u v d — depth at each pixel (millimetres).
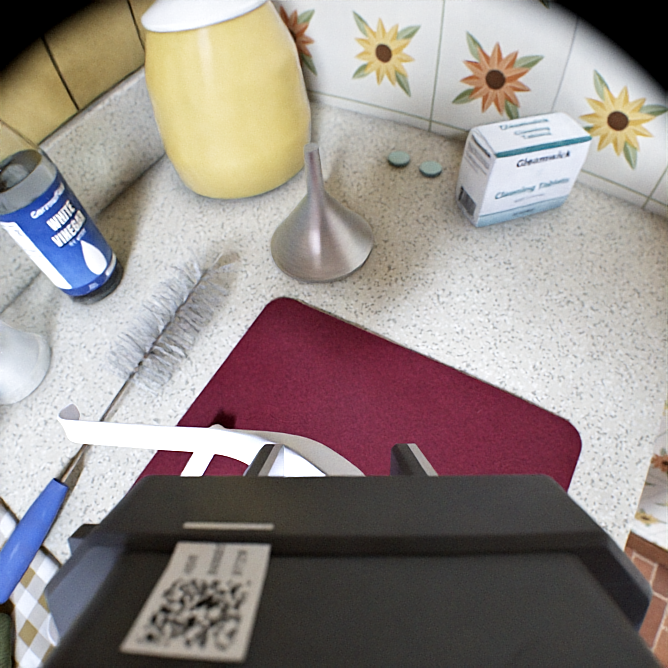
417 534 67
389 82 445
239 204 440
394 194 427
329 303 373
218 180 411
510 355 336
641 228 385
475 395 321
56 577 71
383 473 301
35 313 402
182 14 287
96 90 385
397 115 476
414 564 63
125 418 342
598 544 64
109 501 312
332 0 389
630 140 352
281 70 345
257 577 60
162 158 493
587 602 53
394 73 432
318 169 324
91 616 52
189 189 460
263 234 417
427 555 65
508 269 374
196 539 67
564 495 77
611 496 282
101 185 440
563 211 401
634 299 350
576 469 293
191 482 85
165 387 351
